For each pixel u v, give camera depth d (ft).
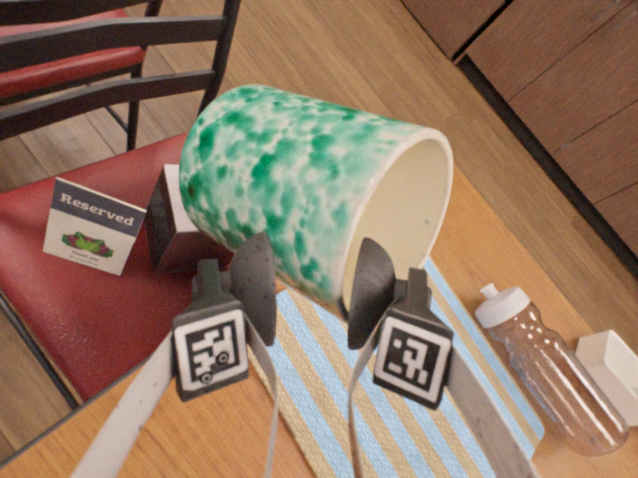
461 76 8.598
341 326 1.491
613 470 1.899
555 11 7.194
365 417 1.382
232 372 0.385
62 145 3.815
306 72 6.085
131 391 0.291
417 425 1.469
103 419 1.042
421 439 1.452
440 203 0.612
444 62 8.489
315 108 0.523
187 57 5.047
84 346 1.838
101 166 2.243
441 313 1.772
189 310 0.361
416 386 0.378
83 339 1.846
